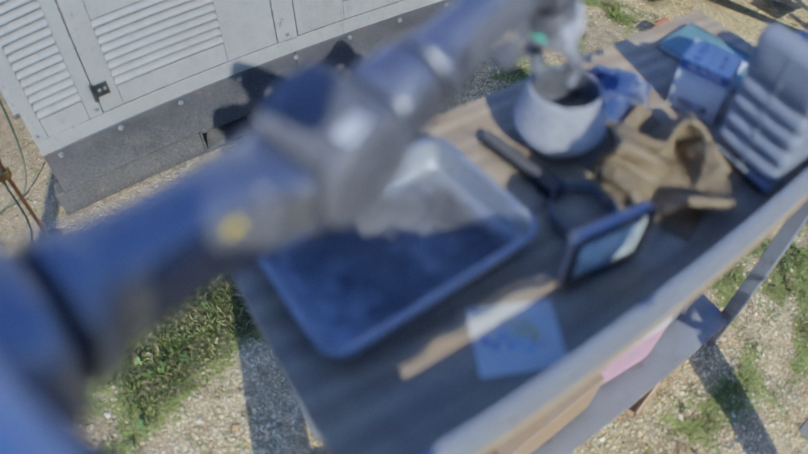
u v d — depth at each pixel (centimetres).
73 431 15.5
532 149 93.0
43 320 22.7
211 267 32.5
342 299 74.9
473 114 99.1
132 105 188.8
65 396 23.4
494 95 102.4
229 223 32.1
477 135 95.5
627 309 72.8
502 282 76.3
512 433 65.0
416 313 68.2
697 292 75.3
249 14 191.8
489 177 82.1
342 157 36.6
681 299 71.0
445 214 83.8
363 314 73.3
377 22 225.0
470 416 64.4
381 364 69.1
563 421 125.2
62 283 24.6
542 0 52.6
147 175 212.5
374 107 38.3
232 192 32.7
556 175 89.0
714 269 72.0
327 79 39.6
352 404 65.7
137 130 196.3
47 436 12.2
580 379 66.1
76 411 24.4
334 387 67.2
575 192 86.6
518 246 73.9
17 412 12.3
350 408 65.4
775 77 73.6
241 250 34.2
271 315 73.9
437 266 77.9
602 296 74.3
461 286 74.3
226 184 32.8
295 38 209.0
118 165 200.9
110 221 28.4
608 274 76.5
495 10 48.1
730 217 82.4
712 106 93.9
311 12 205.1
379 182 41.4
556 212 84.1
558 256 78.8
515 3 49.3
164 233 29.3
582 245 67.2
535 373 67.6
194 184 32.1
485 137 91.9
